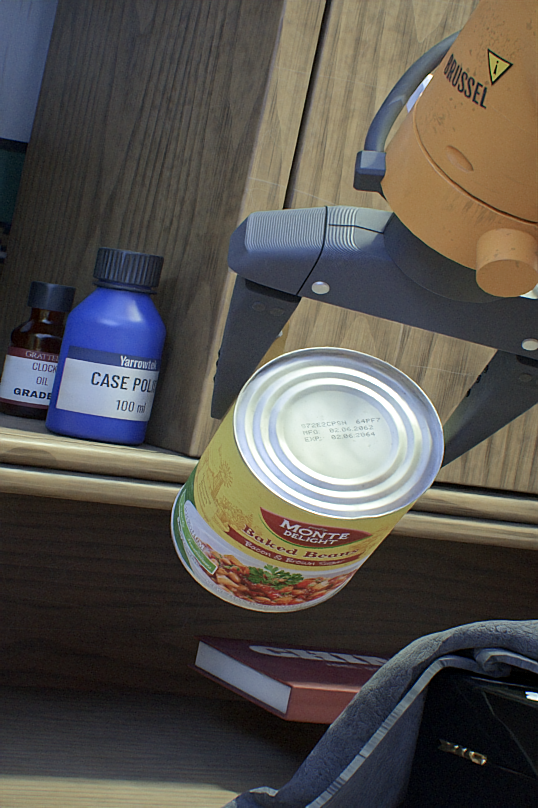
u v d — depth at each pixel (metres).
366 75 1.122
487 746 0.982
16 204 1.334
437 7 1.135
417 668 1.008
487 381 0.827
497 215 0.711
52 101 1.313
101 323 1.103
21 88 1.360
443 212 0.720
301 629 1.458
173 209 1.163
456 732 0.998
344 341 1.137
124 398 1.106
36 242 1.302
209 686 1.433
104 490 1.088
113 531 1.388
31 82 1.362
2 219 1.366
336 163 1.121
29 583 1.368
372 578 1.477
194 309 1.127
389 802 1.028
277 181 1.109
